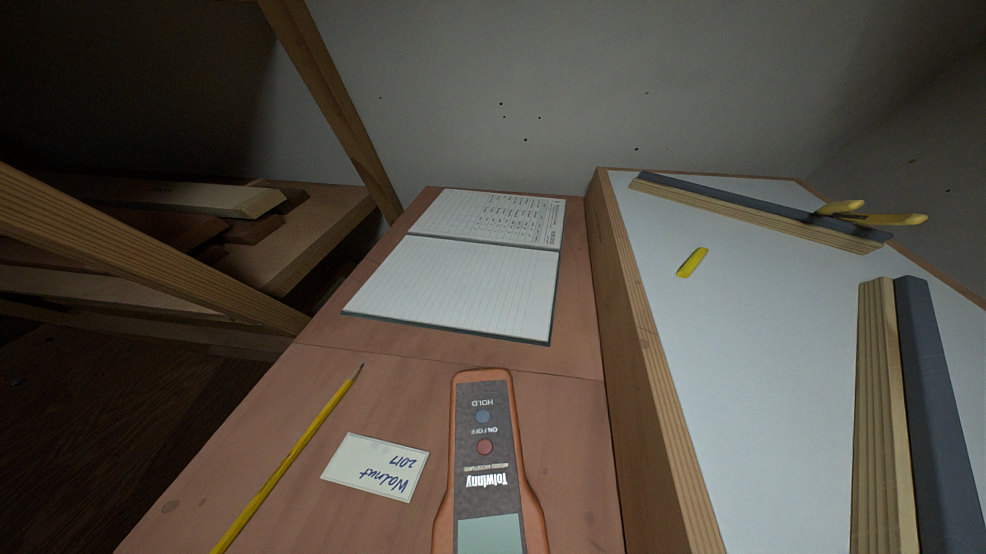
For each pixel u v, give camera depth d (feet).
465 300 0.951
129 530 2.335
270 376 0.768
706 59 0.989
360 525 0.545
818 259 0.806
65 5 1.085
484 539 0.475
